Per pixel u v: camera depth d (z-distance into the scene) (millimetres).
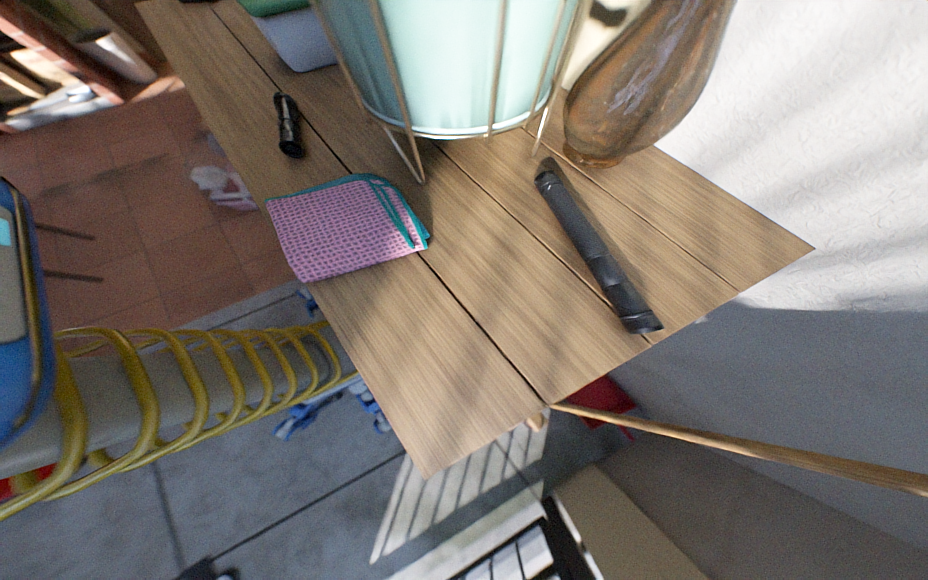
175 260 1178
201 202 1310
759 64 205
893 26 155
